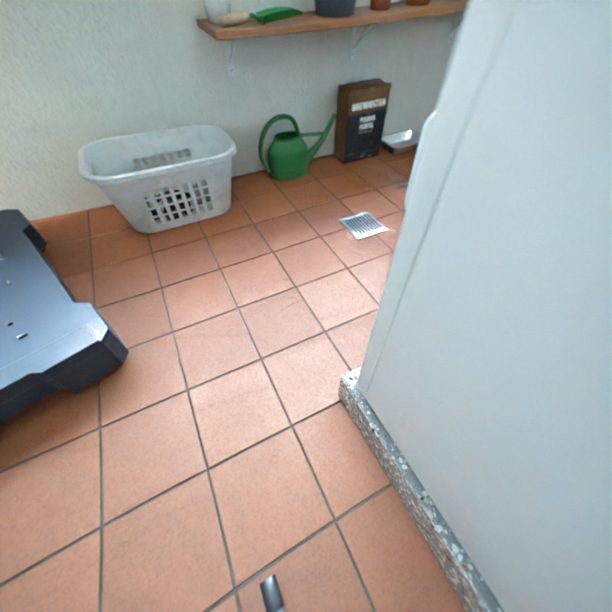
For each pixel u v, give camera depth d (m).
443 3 1.233
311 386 0.769
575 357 0.218
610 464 0.226
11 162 1.100
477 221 0.247
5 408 0.649
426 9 1.164
